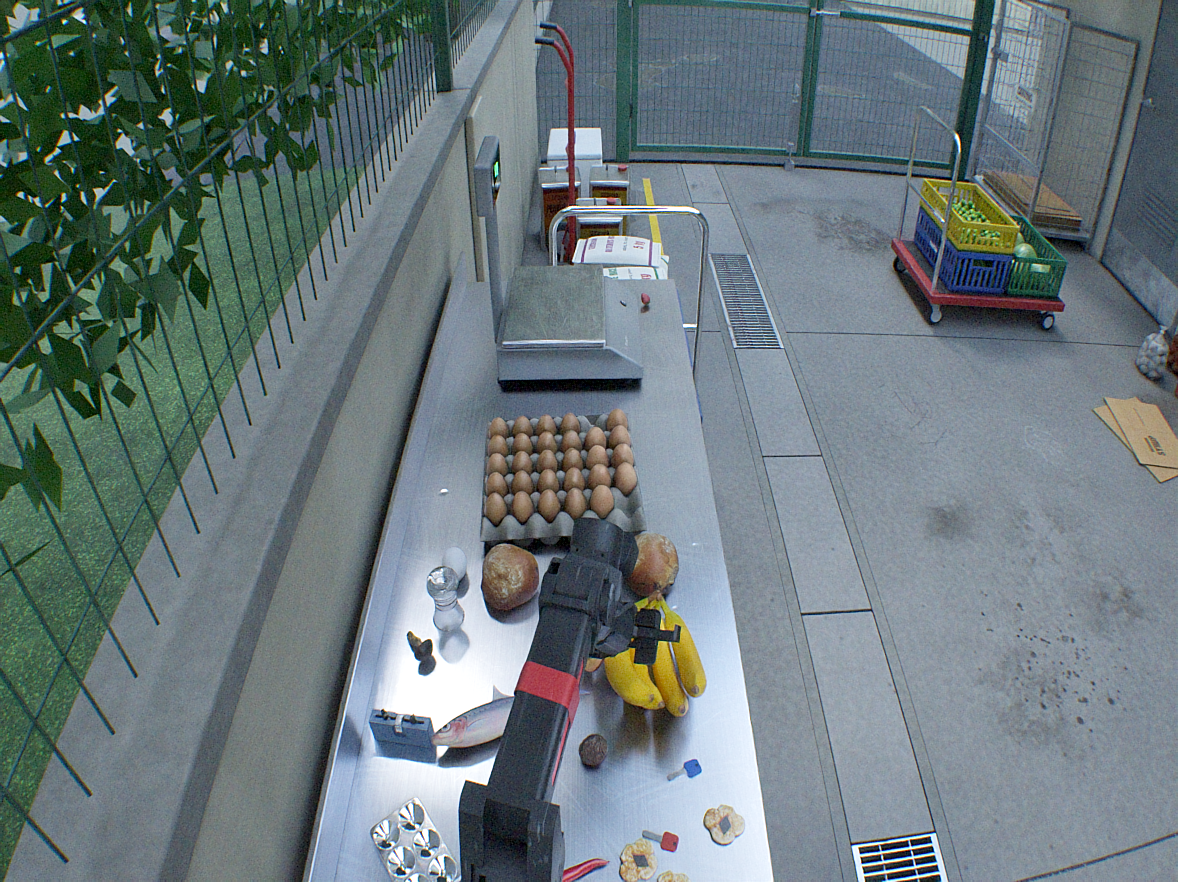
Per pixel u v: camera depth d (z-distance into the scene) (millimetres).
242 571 745
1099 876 1518
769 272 3889
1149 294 3696
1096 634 2093
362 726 989
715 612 1146
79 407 1006
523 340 1524
